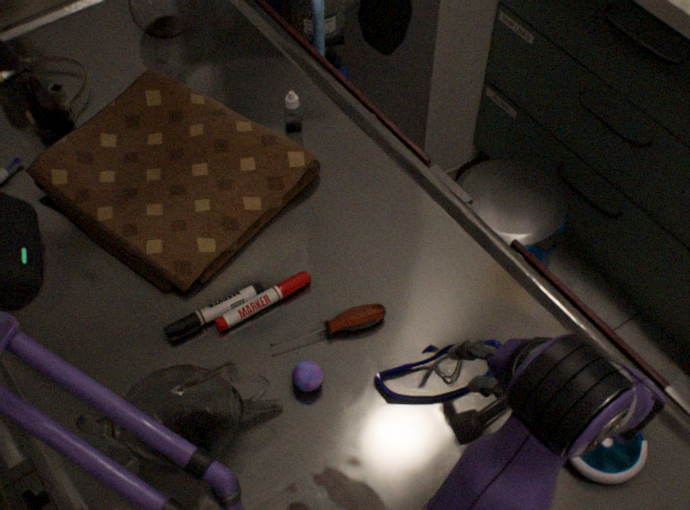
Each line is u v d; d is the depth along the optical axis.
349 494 0.950
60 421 1.005
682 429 0.986
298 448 0.984
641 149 1.847
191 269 1.105
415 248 1.148
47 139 1.270
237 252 1.147
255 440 0.990
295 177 1.185
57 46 1.391
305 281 1.100
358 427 0.998
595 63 1.837
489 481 0.576
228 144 1.202
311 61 1.351
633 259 2.049
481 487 0.579
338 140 1.265
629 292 2.226
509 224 1.916
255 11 1.423
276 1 2.280
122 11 1.441
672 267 1.948
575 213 2.152
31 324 1.083
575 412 0.521
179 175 1.196
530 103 2.088
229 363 1.049
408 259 1.138
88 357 1.054
